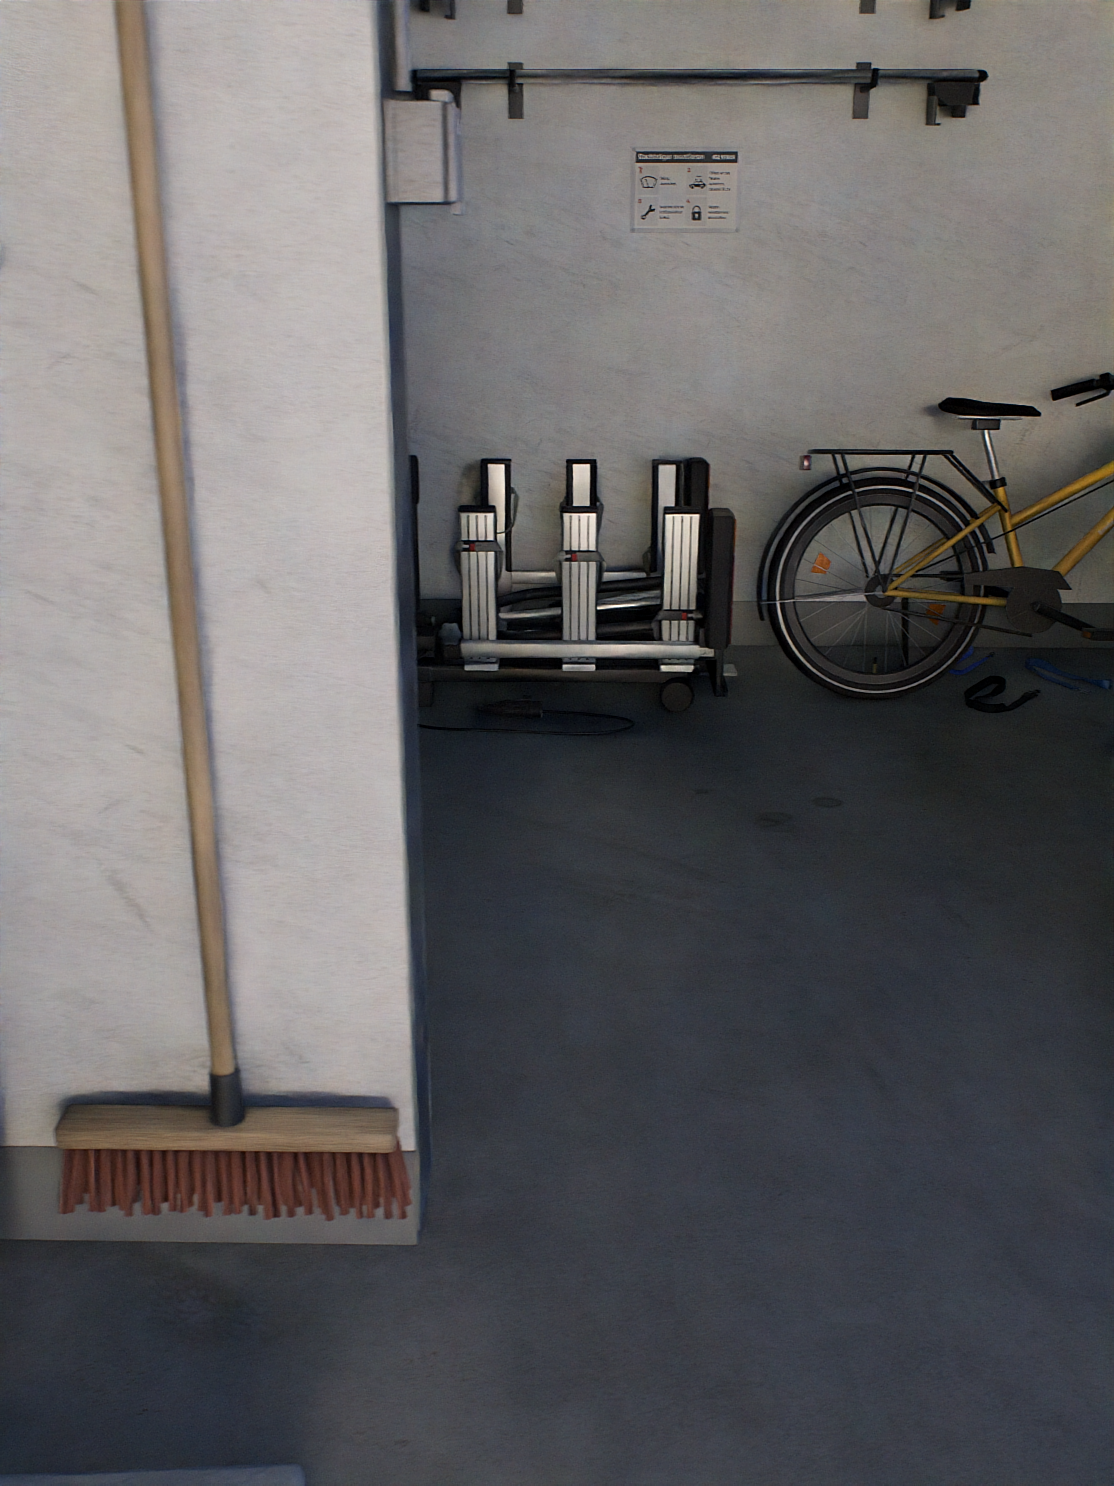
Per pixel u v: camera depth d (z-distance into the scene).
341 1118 1.471
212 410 1.290
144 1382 1.400
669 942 2.256
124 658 1.369
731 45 3.356
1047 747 3.096
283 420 1.292
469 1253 1.575
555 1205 1.652
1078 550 3.328
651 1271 1.549
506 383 3.621
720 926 2.307
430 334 3.585
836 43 3.351
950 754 3.054
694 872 2.498
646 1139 1.772
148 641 1.363
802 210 3.473
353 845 1.429
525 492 3.711
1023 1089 1.875
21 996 1.492
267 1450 1.323
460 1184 1.688
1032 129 3.404
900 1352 1.438
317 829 1.424
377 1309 1.494
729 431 3.650
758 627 3.819
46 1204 1.578
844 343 3.574
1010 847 2.601
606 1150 1.750
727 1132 1.785
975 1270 1.551
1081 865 2.528
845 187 3.454
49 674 1.375
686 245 3.504
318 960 1.472
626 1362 1.425
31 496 1.319
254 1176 1.486
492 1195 1.669
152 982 1.484
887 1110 1.830
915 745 3.106
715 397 3.623
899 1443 1.331
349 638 1.358
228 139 1.215
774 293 3.537
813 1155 1.742
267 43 1.190
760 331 3.568
